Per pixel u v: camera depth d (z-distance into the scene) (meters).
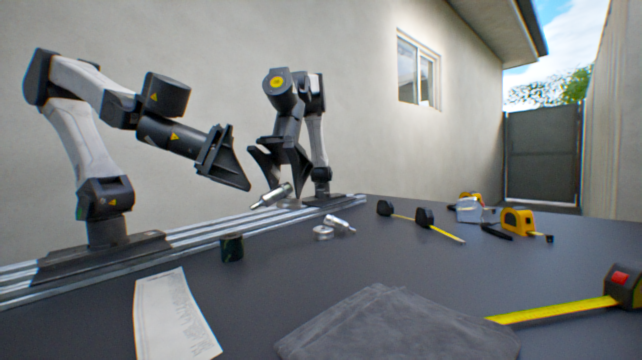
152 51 0.801
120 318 0.334
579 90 8.290
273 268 0.459
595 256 0.440
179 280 0.431
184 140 0.406
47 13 0.641
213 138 0.460
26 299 0.381
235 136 1.004
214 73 0.940
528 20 3.183
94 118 0.709
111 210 0.483
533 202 4.436
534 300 0.326
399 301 0.313
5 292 0.367
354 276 0.414
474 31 3.235
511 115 4.521
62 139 0.493
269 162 0.487
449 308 0.309
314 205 0.841
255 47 1.056
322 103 0.753
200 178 0.914
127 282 0.435
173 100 0.385
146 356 0.265
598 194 1.391
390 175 1.861
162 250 0.495
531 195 4.420
